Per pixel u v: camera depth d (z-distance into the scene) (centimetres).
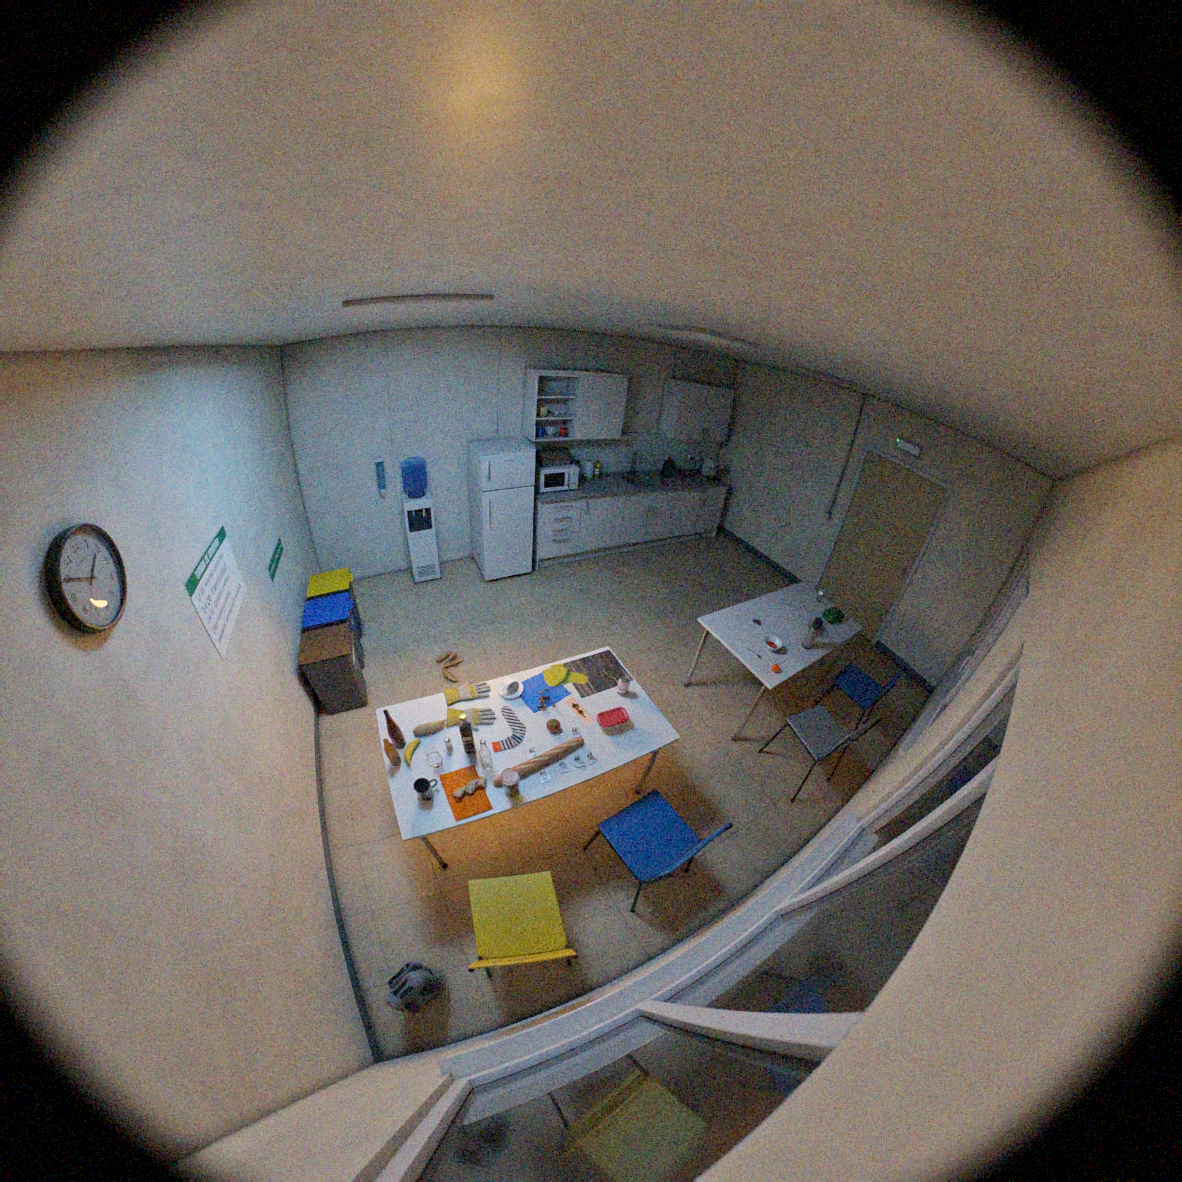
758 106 11.7
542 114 16.0
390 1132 21.6
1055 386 32.7
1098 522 40.9
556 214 40.1
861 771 251.6
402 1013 108.4
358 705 270.6
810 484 436.9
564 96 13.7
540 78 11.7
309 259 46.0
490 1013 117.9
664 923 167.8
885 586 369.0
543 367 380.4
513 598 411.2
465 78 11.1
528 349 361.3
